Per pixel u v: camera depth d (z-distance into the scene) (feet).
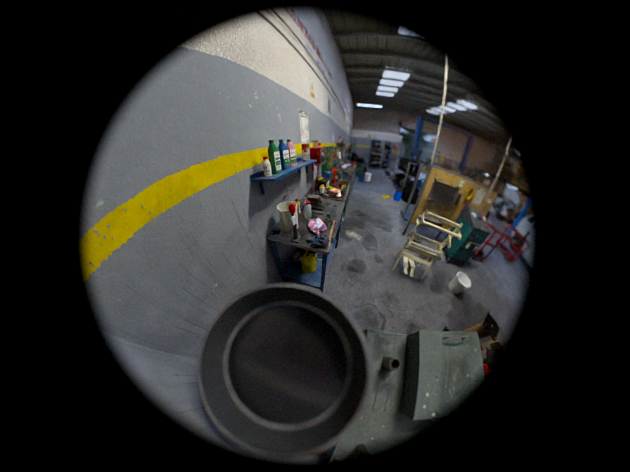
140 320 0.786
